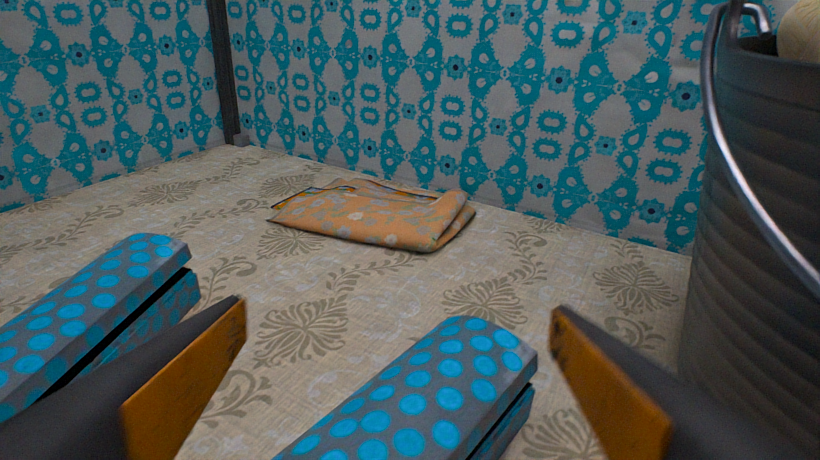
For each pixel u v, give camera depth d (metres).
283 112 0.721
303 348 0.356
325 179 0.661
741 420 0.073
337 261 0.468
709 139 0.269
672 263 0.485
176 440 0.092
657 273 0.467
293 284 0.430
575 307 0.412
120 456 0.074
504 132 0.553
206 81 0.728
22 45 0.514
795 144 0.186
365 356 0.350
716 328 0.255
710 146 0.260
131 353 0.091
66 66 0.557
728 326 0.244
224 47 0.721
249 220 0.542
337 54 0.631
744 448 0.065
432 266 0.466
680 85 0.444
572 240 0.523
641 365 0.092
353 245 0.498
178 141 0.714
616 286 0.444
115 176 0.645
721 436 0.068
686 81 0.441
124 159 0.649
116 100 0.619
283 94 0.708
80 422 0.068
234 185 0.632
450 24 0.536
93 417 0.071
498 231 0.537
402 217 0.509
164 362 0.091
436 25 0.545
